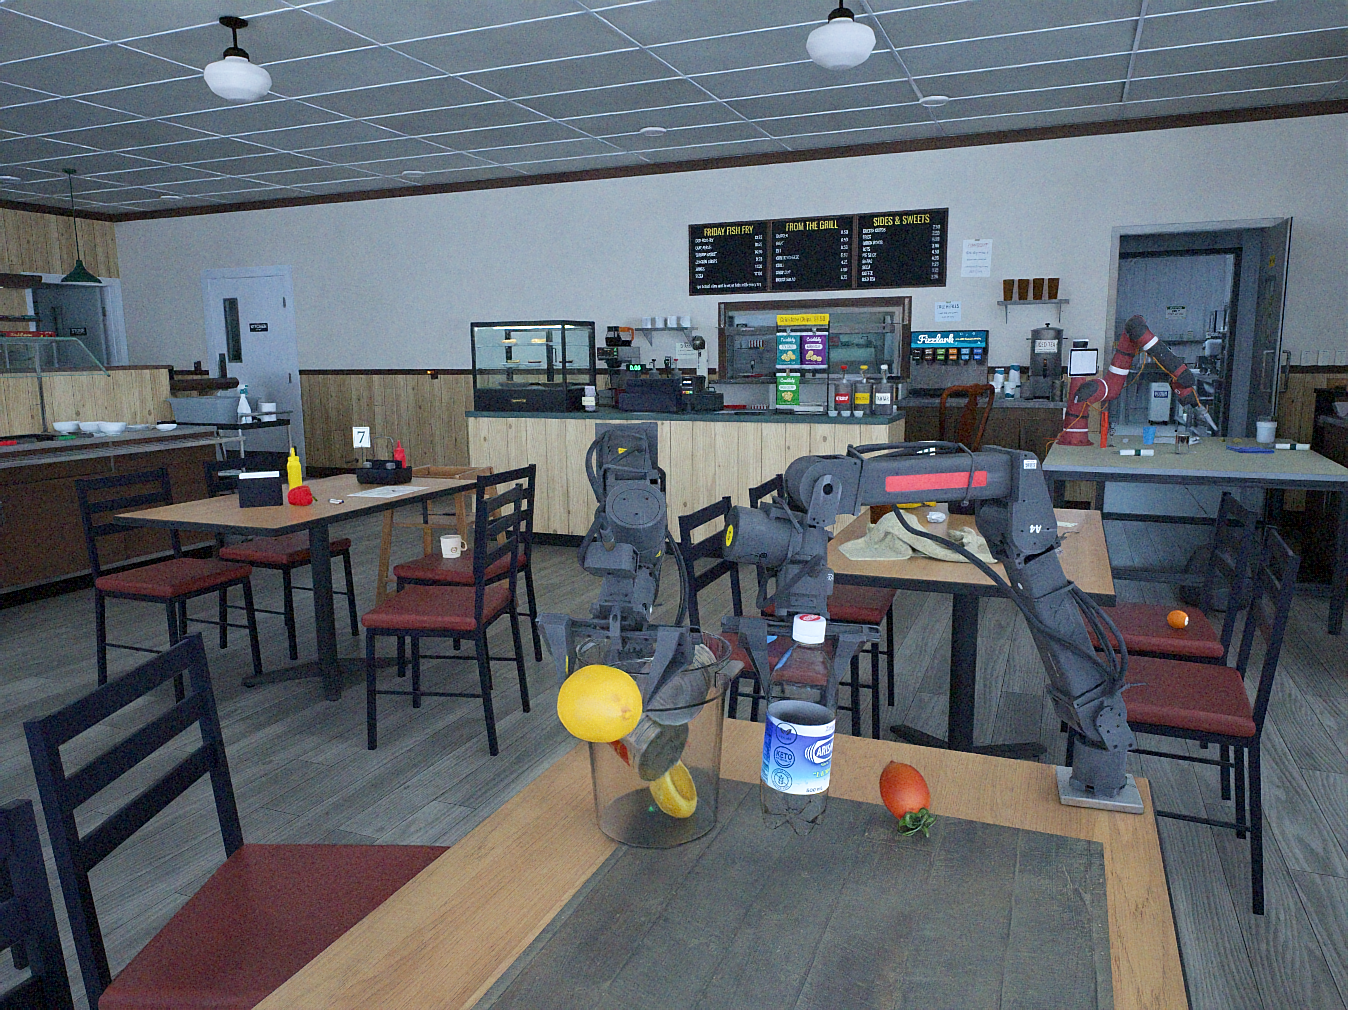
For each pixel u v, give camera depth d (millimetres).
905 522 1131
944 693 3634
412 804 2795
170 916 2252
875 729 3154
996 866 1035
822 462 1032
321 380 10002
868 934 918
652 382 6224
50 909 1014
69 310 11005
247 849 1637
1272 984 1965
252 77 4533
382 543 4542
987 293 7364
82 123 6581
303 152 7618
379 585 4556
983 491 1078
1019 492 1069
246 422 6236
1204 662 2732
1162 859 1050
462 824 2673
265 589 5374
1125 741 1150
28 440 5024
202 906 1470
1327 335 6566
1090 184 6979
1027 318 7282
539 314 8891
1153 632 2803
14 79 5520
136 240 10709
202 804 2811
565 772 1282
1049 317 7222
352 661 3923
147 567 3831
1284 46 5200
